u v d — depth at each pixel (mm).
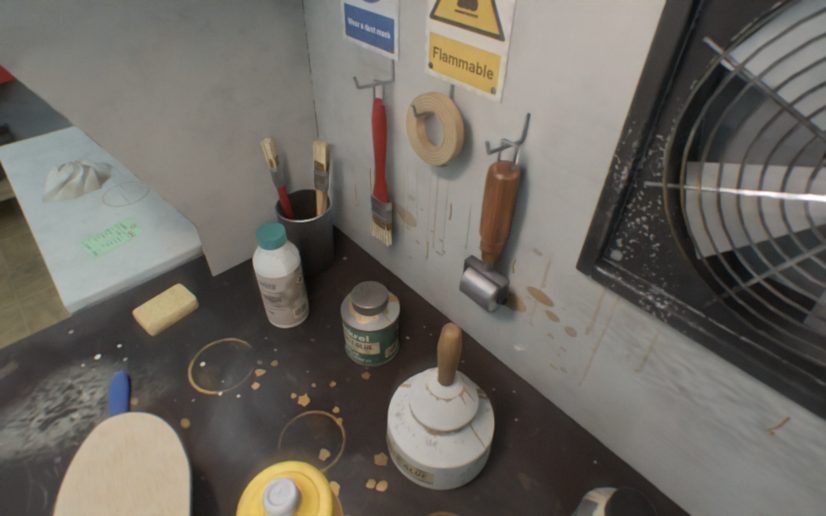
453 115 439
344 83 599
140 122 533
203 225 658
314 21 589
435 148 478
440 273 623
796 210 299
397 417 483
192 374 585
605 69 337
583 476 495
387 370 593
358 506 471
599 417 507
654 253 371
